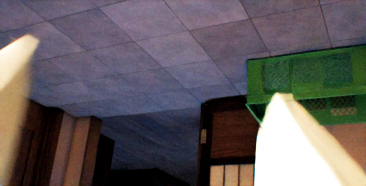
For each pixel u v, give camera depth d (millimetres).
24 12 1805
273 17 1708
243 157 2301
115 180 4712
